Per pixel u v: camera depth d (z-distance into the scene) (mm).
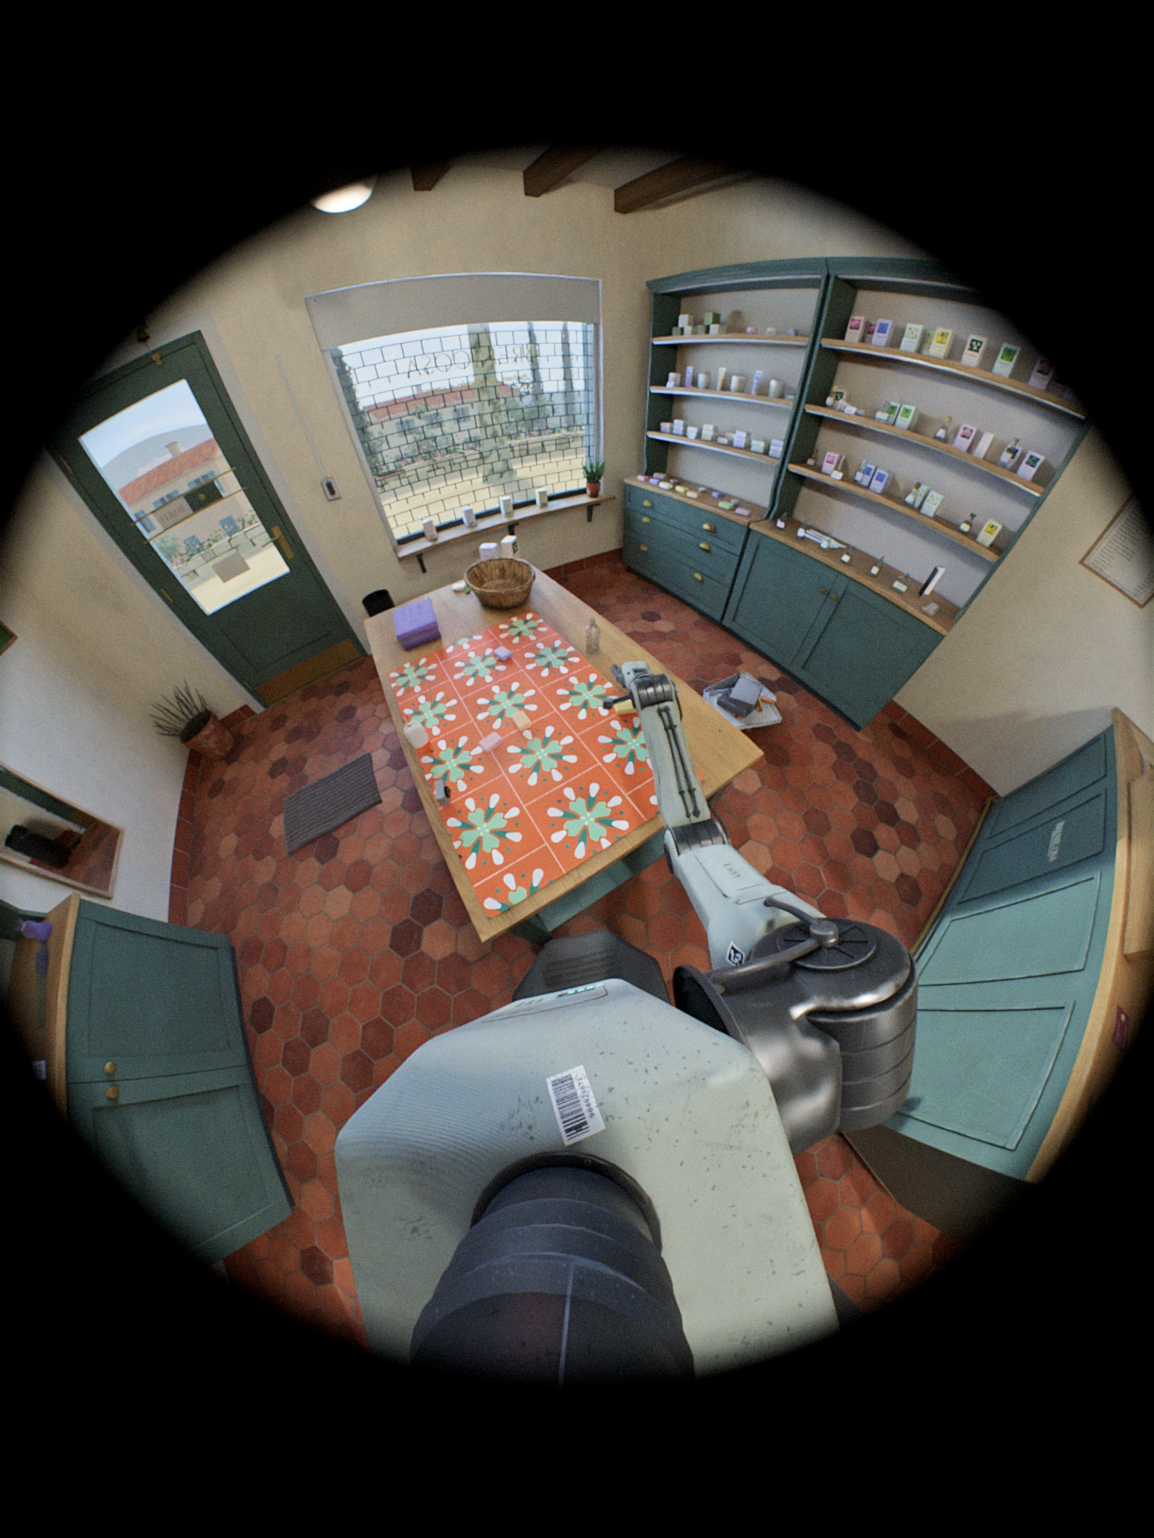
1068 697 879
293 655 2043
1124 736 592
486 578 1305
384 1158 83
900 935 1142
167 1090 547
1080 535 605
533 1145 88
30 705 721
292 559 1638
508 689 954
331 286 769
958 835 1356
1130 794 469
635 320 1481
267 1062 958
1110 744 673
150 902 1101
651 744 550
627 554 2721
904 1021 111
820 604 1558
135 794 1247
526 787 769
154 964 757
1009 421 611
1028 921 628
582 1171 80
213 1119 621
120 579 1061
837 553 1435
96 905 634
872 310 722
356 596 2049
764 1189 73
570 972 990
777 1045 119
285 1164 741
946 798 1483
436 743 855
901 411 873
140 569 1109
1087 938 401
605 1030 128
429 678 1005
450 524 2090
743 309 1116
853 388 1026
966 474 869
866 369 923
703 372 1557
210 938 1058
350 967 1205
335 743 1907
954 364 574
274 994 1119
